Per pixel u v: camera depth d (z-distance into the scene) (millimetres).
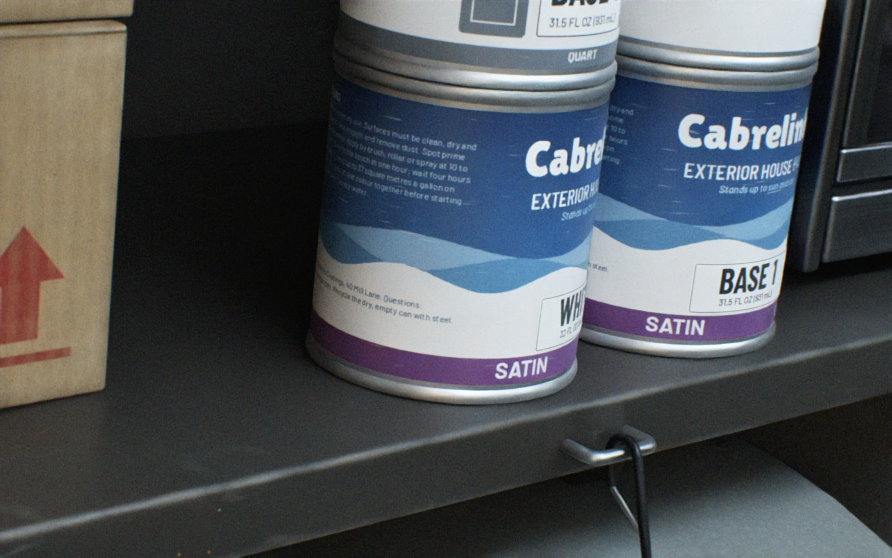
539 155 781
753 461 1059
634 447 812
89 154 742
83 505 682
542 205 789
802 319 950
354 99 791
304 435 758
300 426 766
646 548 814
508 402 809
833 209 969
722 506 1012
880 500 1205
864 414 1206
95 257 757
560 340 819
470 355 798
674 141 854
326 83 1213
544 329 809
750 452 1069
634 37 850
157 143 1128
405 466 764
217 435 750
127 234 967
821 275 1021
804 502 1033
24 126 722
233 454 735
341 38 802
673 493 1012
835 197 968
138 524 690
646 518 814
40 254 741
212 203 1030
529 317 803
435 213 782
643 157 859
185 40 1140
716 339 884
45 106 725
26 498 683
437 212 782
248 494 718
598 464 808
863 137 966
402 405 797
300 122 1209
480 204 780
